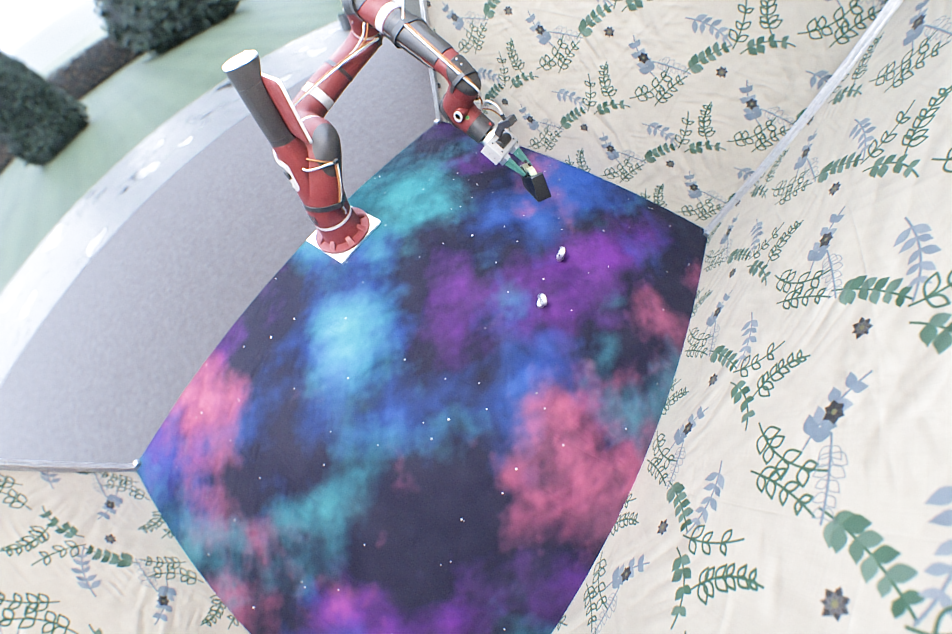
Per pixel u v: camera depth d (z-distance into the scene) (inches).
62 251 87.46
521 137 43.89
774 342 15.84
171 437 26.01
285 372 29.90
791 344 14.13
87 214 98.54
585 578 20.63
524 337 31.18
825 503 7.48
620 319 31.72
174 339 64.60
